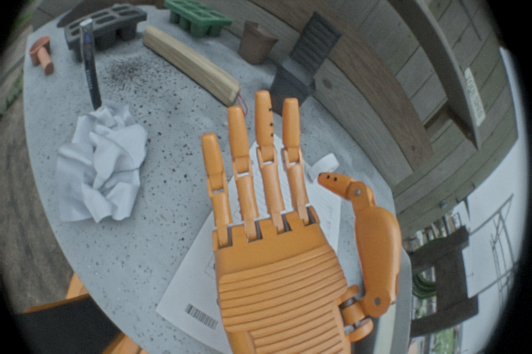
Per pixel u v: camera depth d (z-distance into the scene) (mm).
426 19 128
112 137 124
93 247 100
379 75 365
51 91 106
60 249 416
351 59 385
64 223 86
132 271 114
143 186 157
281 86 294
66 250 77
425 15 122
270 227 106
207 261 155
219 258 92
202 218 176
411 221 820
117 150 116
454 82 159
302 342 55
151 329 97
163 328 103
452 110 247
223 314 66
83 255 89
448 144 466
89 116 115
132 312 96
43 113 90
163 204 161
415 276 579
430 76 413
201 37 374
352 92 442
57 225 78
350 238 276
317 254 84
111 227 120
